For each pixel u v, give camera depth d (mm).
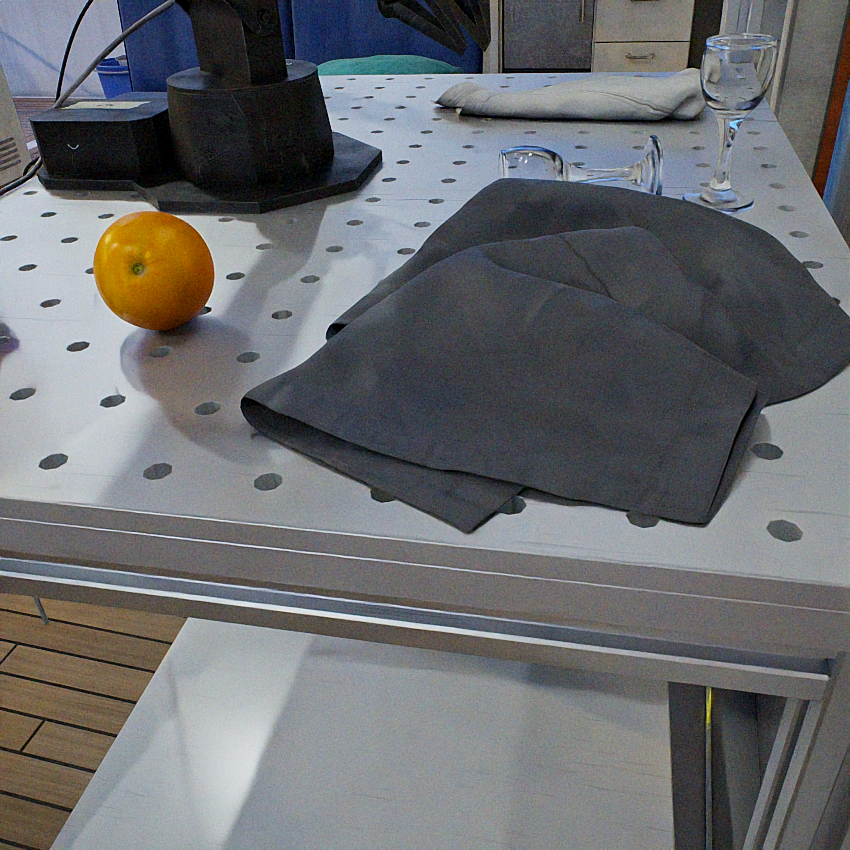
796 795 360
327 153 704
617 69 3405
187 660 933
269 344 447
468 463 340
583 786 780
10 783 1073
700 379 357
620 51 3365
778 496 319
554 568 301
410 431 362
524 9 3411
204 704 881
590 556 296
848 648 294
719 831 974
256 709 872
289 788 794
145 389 413
